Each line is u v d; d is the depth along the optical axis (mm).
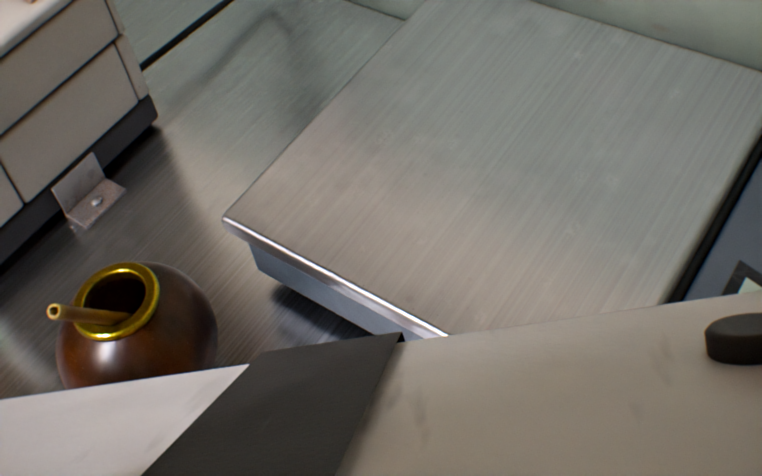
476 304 481
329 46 749
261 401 67
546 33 615
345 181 552
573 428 54
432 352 75
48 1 593
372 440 58
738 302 73
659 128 544
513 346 73
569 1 651
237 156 680
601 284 478
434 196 534
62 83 627
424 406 62
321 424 59
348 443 55
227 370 82
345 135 578
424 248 510
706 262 499
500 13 635
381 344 78
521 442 53
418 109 584
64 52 615
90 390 84
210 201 654
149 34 795
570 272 486
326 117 591
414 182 544
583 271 485
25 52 590
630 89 569
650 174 522
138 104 689
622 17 632
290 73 734
